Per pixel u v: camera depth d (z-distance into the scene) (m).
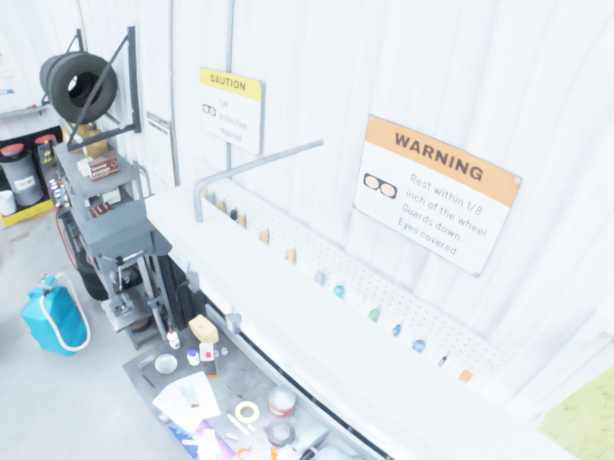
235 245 0.604
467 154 0.605
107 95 1.698
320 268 1.036
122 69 1.746
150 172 1.911
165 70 1.349
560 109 0.457
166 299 2.692
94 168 1.864
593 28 0.387
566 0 0.393
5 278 3.029
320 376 0.445
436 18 0.544
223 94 1.075
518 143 0.538
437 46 0.571
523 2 0.429
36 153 3.861
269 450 1.376
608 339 0.527
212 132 1.209
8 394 2.078
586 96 0.421
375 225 0.871
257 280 0.539
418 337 0.854
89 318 2.842
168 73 1.332
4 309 2.699
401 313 0.867
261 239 1.145
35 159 4.208
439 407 0.374
